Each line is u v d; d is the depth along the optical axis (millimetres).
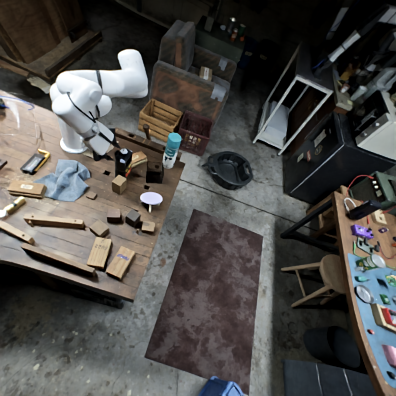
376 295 1334
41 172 1042
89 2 3702
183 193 2285
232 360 1635
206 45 2796
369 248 1505
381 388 1095
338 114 2269
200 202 2284
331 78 2414
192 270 1896
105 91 836
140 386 1434
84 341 1471
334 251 2341
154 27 3959
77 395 1359
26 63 2537
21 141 1097
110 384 1405
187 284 1826
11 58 2515
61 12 2782
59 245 902
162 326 1627
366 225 1631
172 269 1858
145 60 3352
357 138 2026
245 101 3508
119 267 887
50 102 2437
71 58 2782
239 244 2148
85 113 731
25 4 2496
